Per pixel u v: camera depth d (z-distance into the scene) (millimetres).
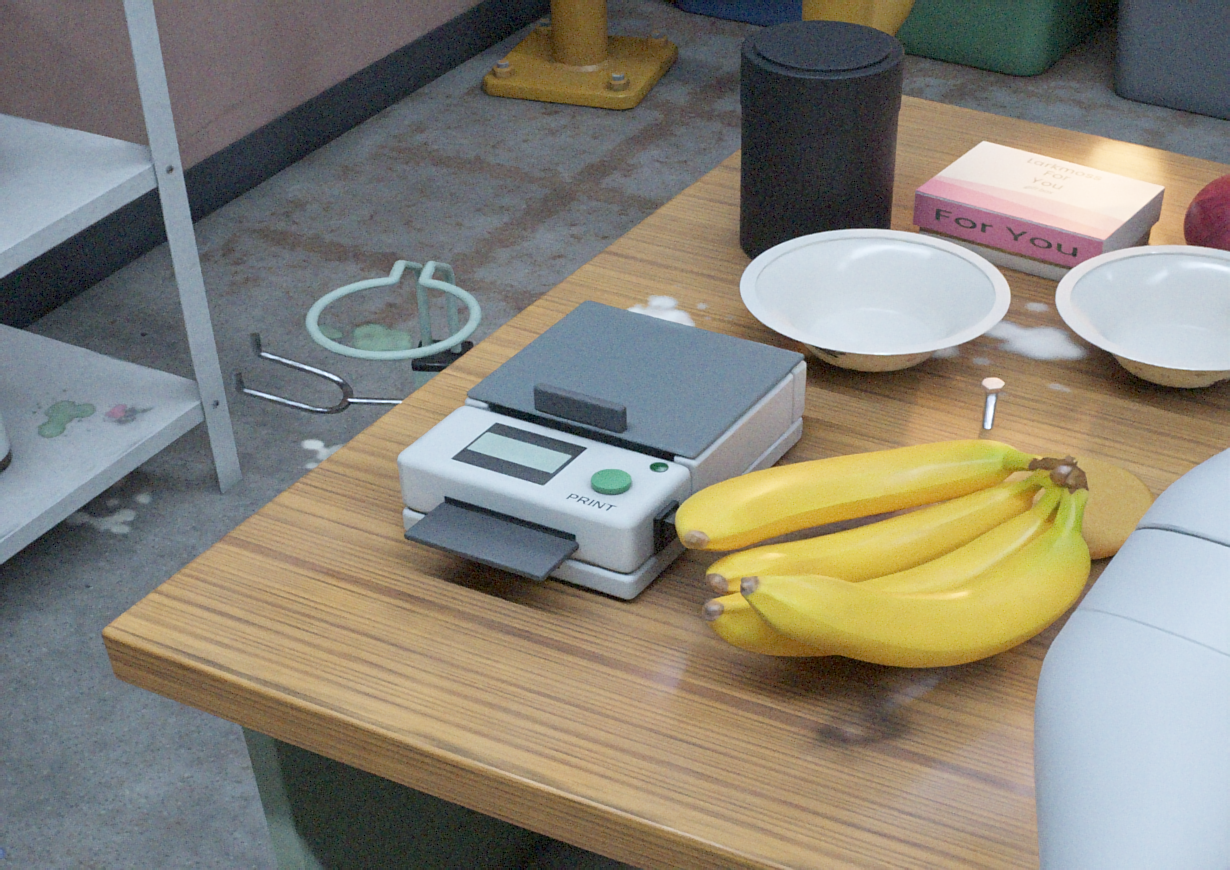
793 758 894
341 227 2958
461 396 1122
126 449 2276
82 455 2268
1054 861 537
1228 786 518
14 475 2240
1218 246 1166
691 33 3477
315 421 2569
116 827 2007
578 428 1034
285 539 1023
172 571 2334
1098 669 541
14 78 2560
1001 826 857
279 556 1013
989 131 1365
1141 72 3210
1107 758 528
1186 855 515
